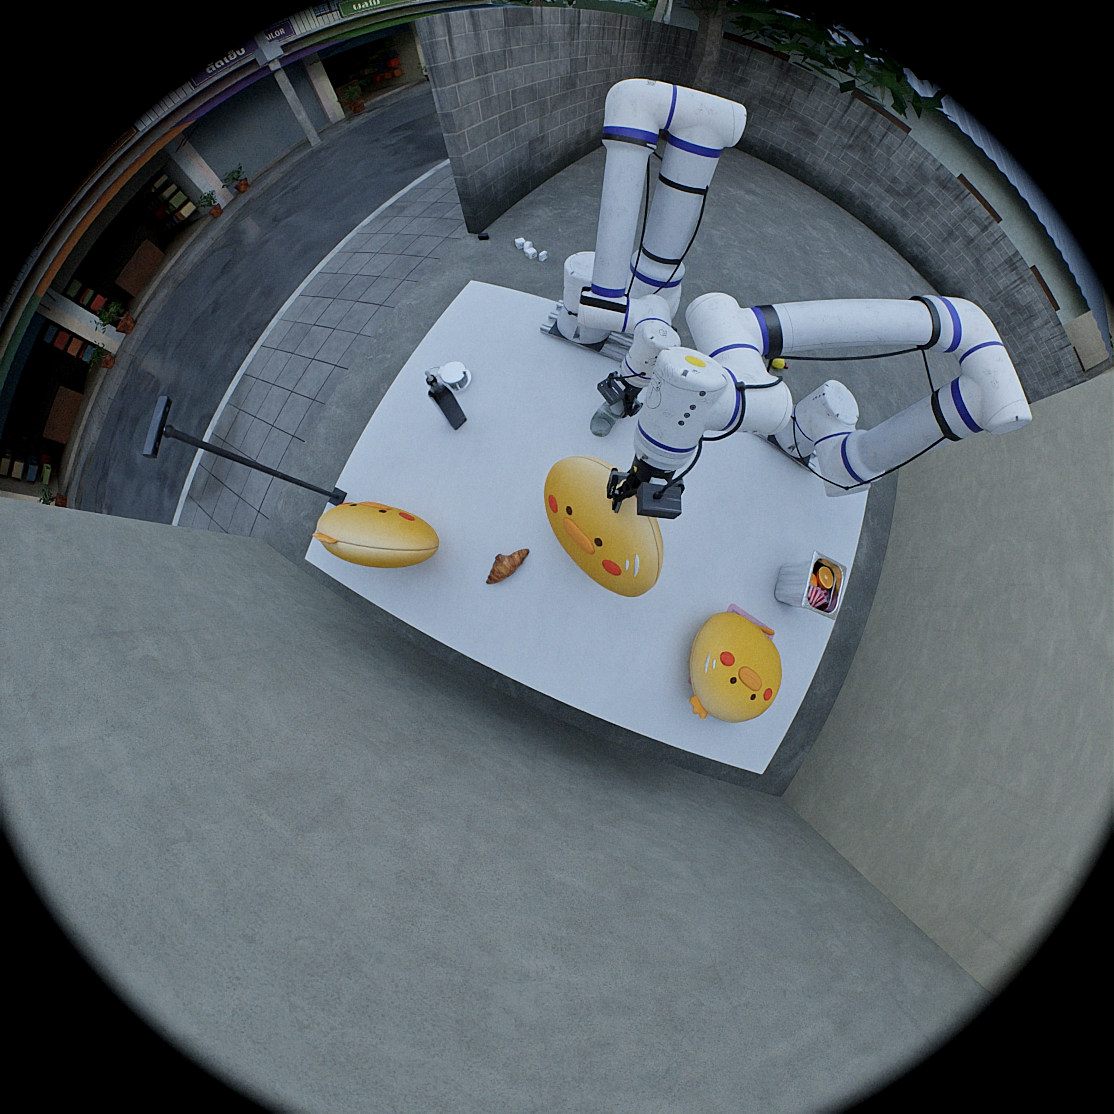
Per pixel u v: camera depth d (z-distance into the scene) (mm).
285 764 568
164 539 920
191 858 200
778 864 930
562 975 353
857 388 1894
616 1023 241
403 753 896
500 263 1910
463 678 1730
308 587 1656
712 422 418
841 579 843
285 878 310
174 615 664
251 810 390
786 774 1790
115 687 302
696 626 1033
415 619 1034
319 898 317
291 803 480
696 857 912
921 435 431
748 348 398
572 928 494
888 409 1891
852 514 1046
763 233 1956
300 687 876
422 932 360
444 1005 219
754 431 447
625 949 453
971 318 180
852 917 524
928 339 269
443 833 662
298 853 380
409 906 408
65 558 304
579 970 374
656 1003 293
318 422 1868
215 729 490
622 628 1033
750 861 935
